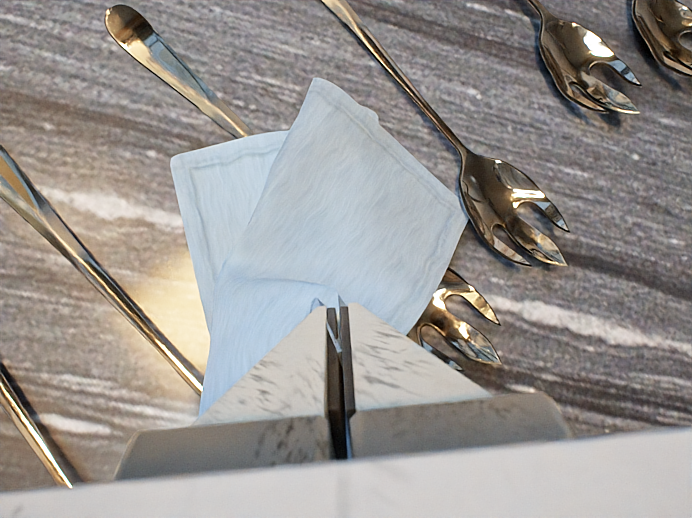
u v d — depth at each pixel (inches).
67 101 6.48
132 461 2.34
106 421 5.94
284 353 3.40
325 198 6.24
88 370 6.00
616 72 7.67
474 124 7.42
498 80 7.61
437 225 6.77
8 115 6.33
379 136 6.70
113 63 6.67
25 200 6.07
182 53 6.85
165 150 6.59
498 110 7.53
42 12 6.62
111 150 6.47
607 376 7.11
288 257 6.41
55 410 5.87
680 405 7.23
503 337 6.95
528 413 2.34
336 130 6.38
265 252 6.35
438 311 6.76
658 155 7.88
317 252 6.38
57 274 6.12
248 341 4.55
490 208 7.16
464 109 7.43
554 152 7.57
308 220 6.27
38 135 6.35
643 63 8.12
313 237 6.34
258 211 6.16
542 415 2.32
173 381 6.14
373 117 7.03
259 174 6.55
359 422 2.42
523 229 7.09
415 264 6.41
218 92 6.84
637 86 8.03
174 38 6.86
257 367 3.26
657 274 7.52
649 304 7.42
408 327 6.01
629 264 7.47
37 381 5.89
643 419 7.10
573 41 7.79
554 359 7.02
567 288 7.23
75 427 5.88
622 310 7.32
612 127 7.82
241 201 6.55
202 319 6.32
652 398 7.17
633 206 7.65
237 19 7.06
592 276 7.33
